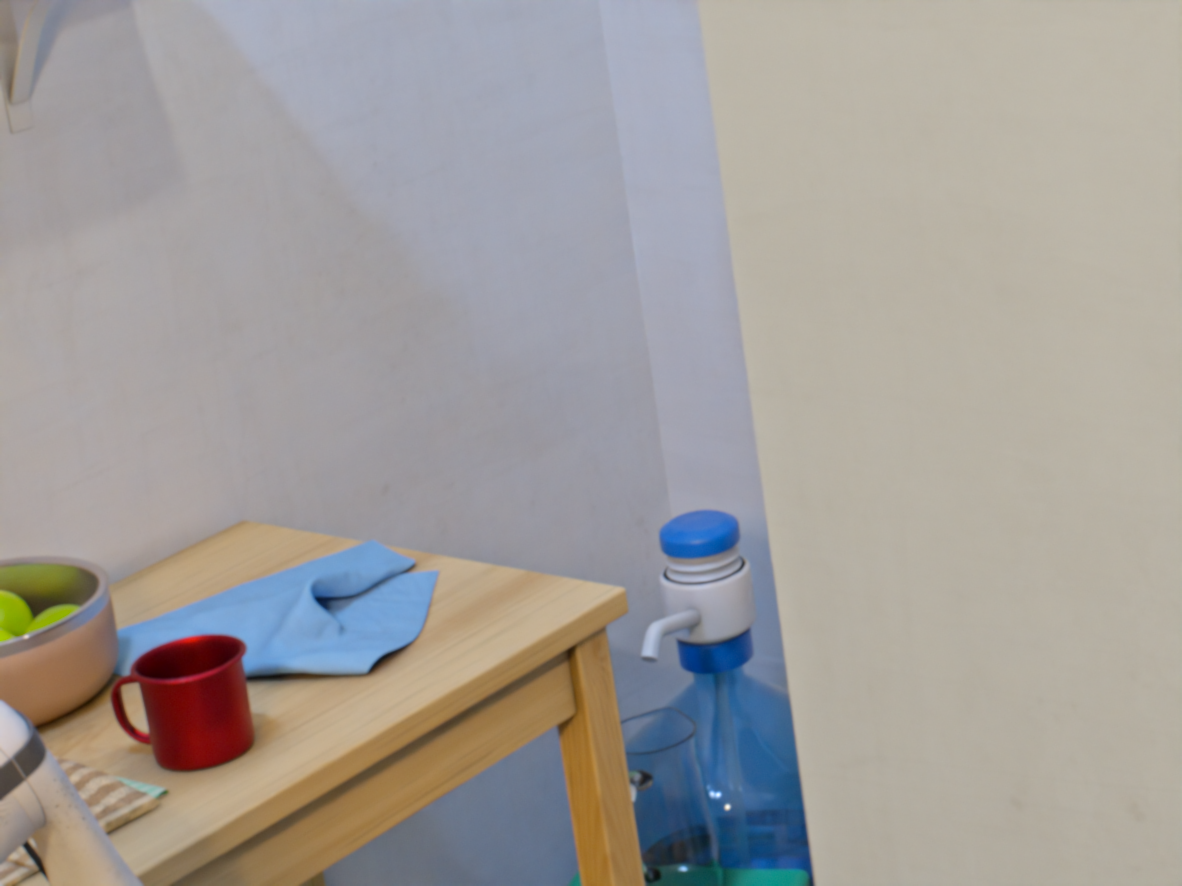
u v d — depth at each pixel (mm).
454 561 2832
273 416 3039
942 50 1116
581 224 3391
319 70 3061
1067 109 1093
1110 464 1126
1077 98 1090
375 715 2525
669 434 3513
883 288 1161
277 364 3039
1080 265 1109
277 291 3034
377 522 3164
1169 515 1118
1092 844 1180
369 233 3130
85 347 2845
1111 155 1088
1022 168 1111
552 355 3365
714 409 3465
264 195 3012
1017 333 1132
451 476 3248
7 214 2765
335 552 2884
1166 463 1112
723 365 3440
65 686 2558
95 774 2414
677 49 3350
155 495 2923
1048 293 1120
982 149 1118
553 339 3365
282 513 3056
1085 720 1165
